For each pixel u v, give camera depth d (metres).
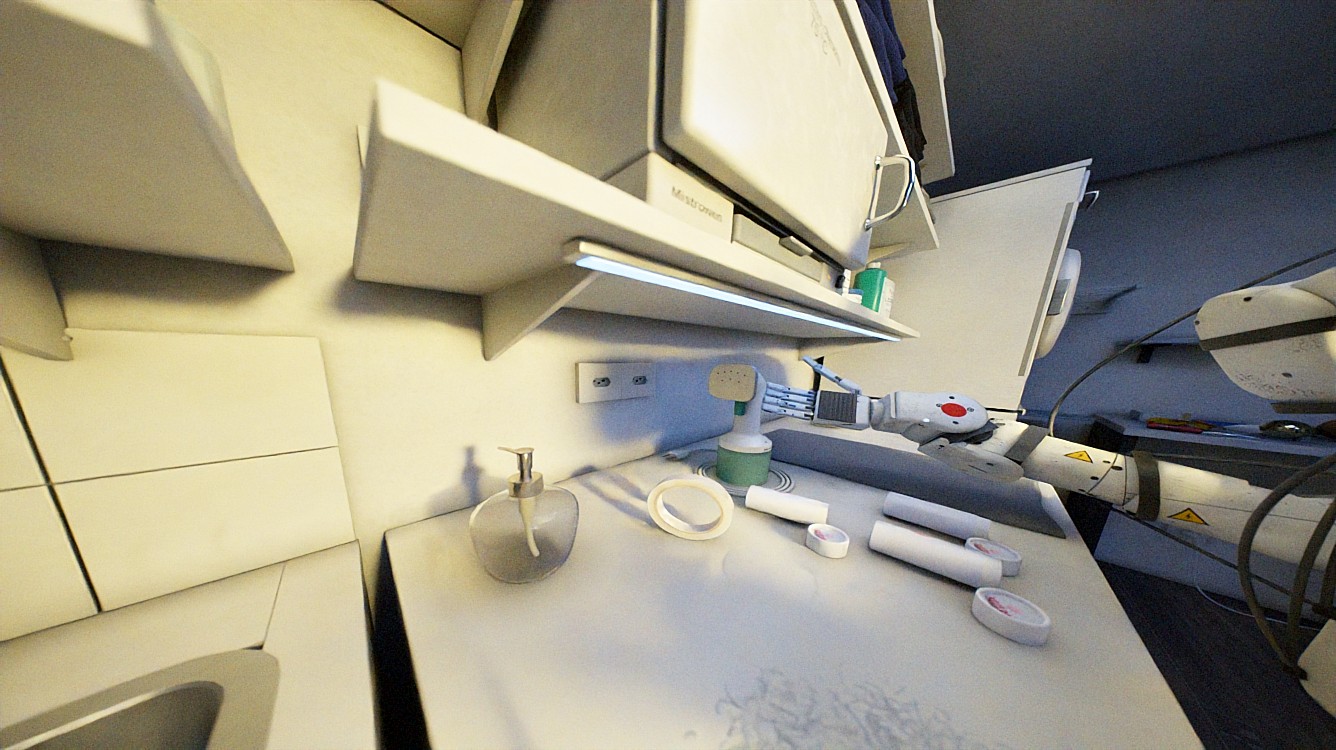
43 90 0.086
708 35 0.183
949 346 0.982
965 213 0.923
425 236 0.192
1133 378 1.334
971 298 0.936
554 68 0.268
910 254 1.022
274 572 0.304
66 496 0.234
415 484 0.395
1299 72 0.819
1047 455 0.400
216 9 0.246
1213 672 0.933
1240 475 1.196
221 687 0.201
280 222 0.286
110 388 0.239
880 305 0.859
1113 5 0.676
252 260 0.257
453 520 0.404
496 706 0.194
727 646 0.238
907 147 0.561
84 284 0.230
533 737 0.179
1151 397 1.309
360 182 0.316
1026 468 0.413
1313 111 0.942
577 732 0.182
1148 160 1.186
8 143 0.110
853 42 0.330
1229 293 0.330
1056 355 1.471
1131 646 0.246
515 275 0.287
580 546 0.356
